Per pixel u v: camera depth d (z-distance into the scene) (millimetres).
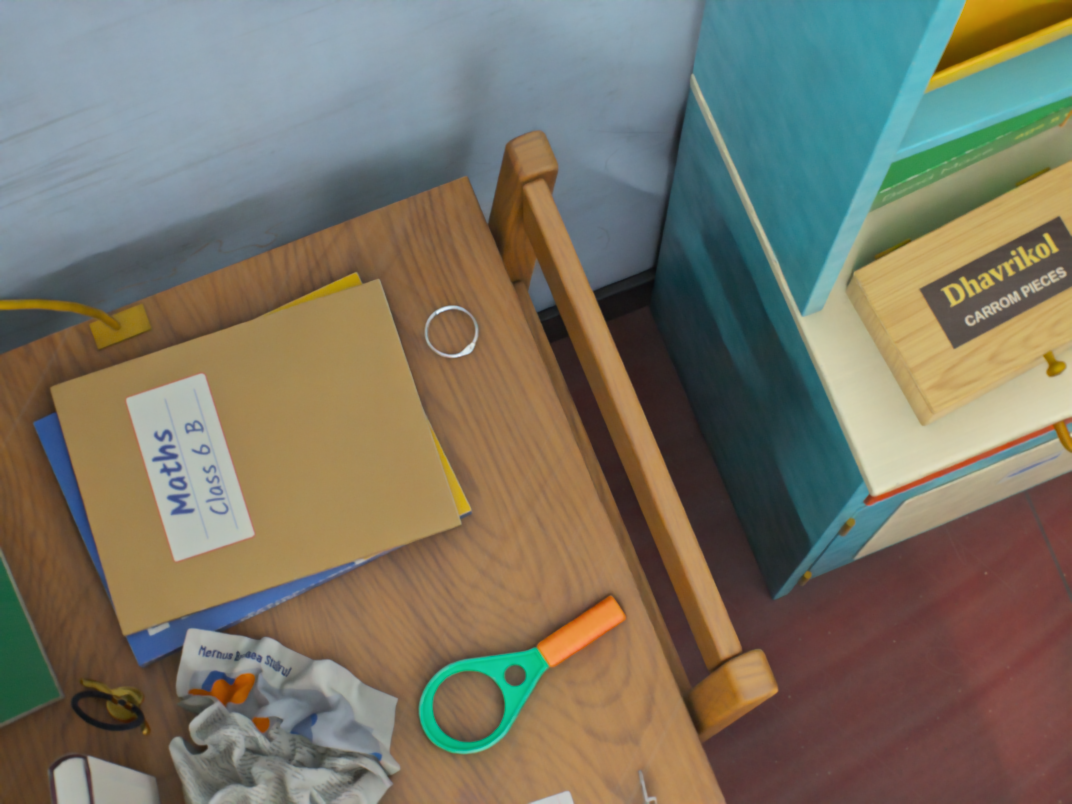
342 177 1579
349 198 1628
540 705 1427
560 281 1381
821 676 2172
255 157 1475
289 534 1432
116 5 1178
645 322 2254
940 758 2154
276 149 1476
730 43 1459
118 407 1450
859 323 1572
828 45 1229
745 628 2182
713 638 1324
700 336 2018
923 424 1550
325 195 1601
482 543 1451
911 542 2204
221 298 1488
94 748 1416
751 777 2148
